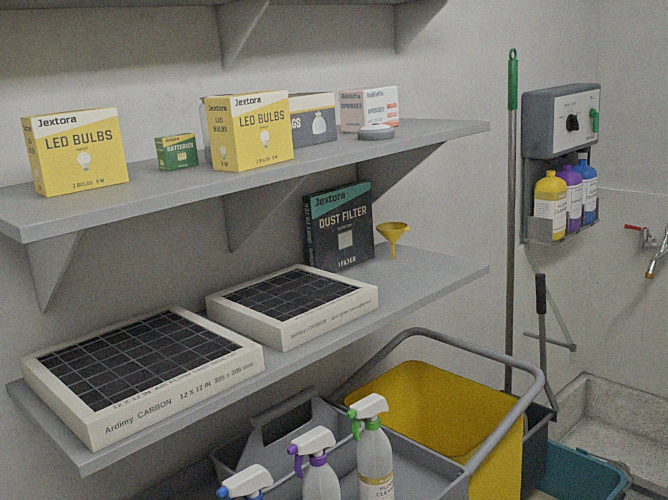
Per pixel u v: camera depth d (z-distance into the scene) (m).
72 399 0.897
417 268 1.463
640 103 2.320
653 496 2.020
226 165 0.968
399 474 1.309
